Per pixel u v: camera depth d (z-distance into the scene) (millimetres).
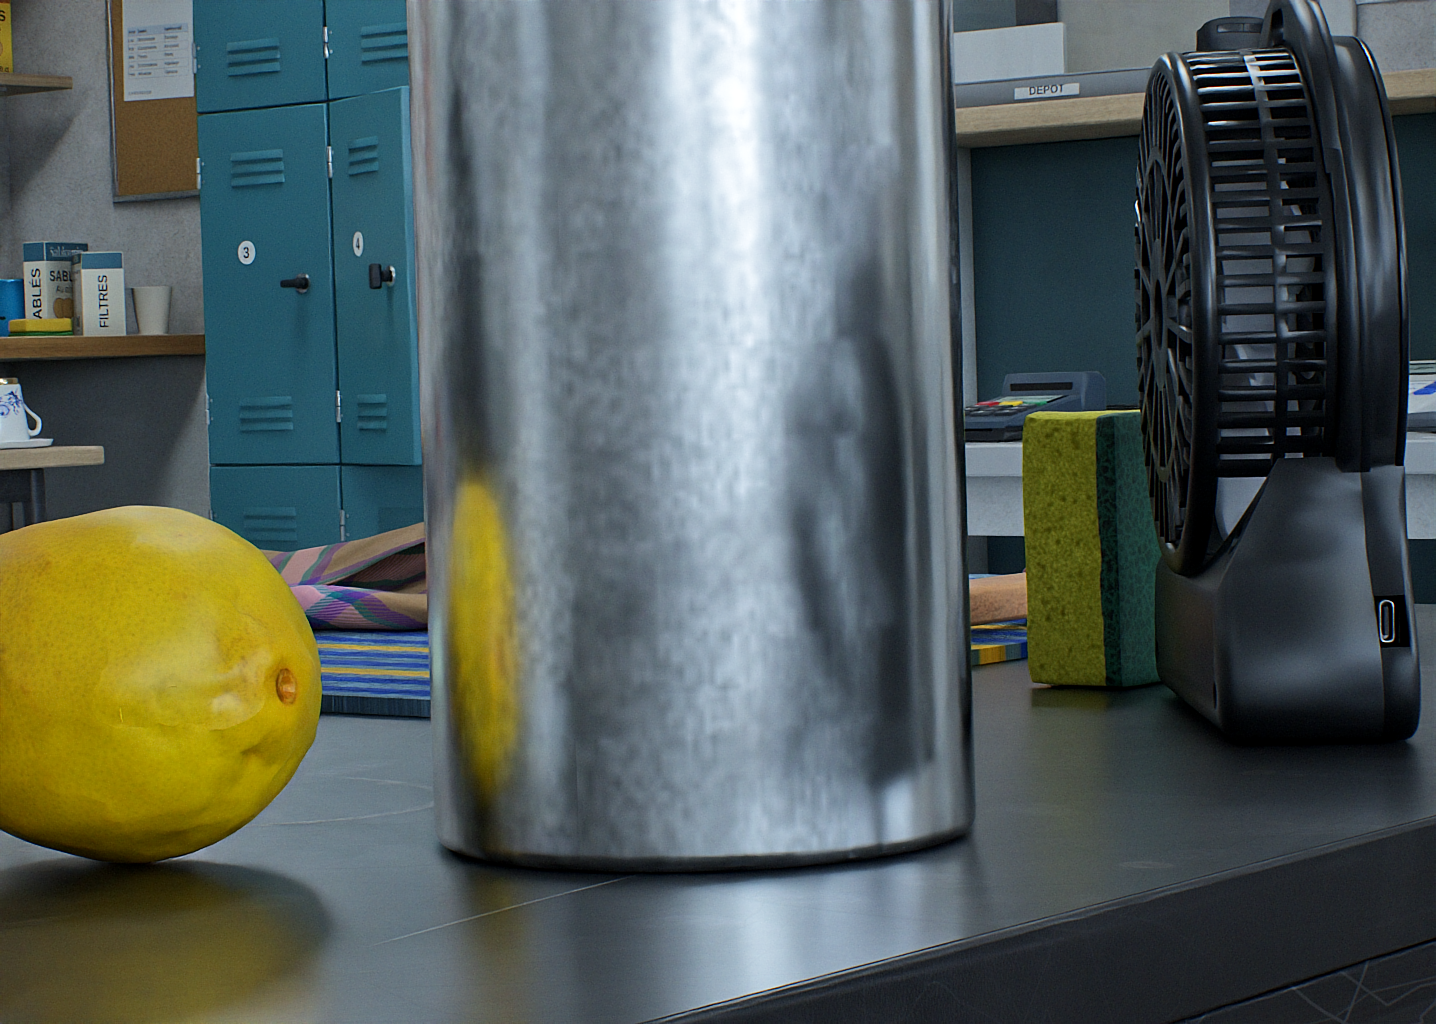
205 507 6346
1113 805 536
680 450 473
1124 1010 442
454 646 495
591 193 474
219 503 5678
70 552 487
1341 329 603
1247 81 627
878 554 482
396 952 420
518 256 480
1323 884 483
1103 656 718
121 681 476
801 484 476
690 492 473
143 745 478
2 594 487
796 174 474
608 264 474
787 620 476
